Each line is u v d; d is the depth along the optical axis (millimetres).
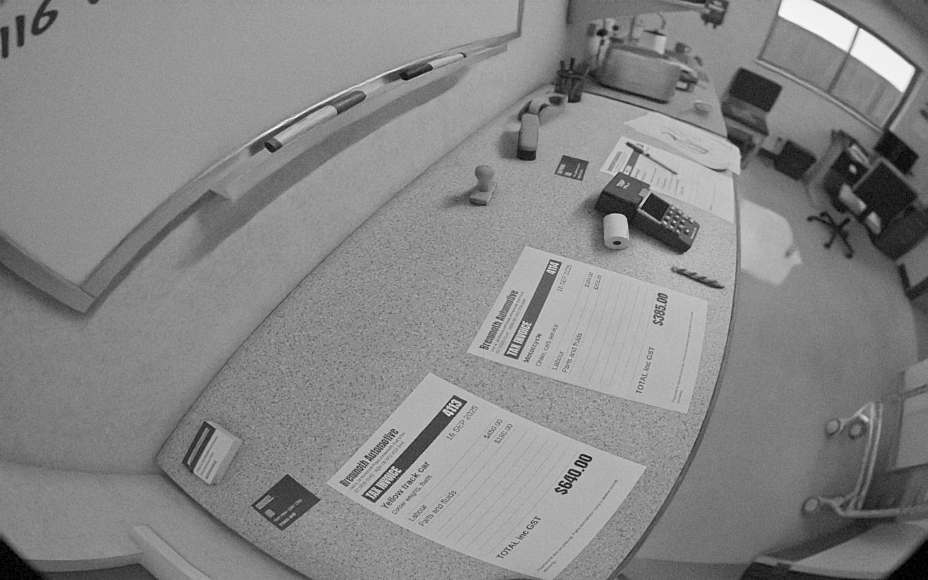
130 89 132
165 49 133
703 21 1580
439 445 333
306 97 289
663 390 363
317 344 408
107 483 176
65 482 111
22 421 95
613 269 478
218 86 199
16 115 57
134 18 89
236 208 307
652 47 1172
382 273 475
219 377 370
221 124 227
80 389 177
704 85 1162
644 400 357
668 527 793
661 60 779
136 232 200
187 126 198
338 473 306
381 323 428
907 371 881
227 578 147
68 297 152
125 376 235
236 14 157
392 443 333
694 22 1635
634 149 681
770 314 1369
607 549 236
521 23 540
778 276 1518
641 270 477
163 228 225
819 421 958
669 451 313
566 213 548
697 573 587
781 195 2003
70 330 166
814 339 1251
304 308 440
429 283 465
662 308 436
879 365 1059
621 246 491
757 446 959
